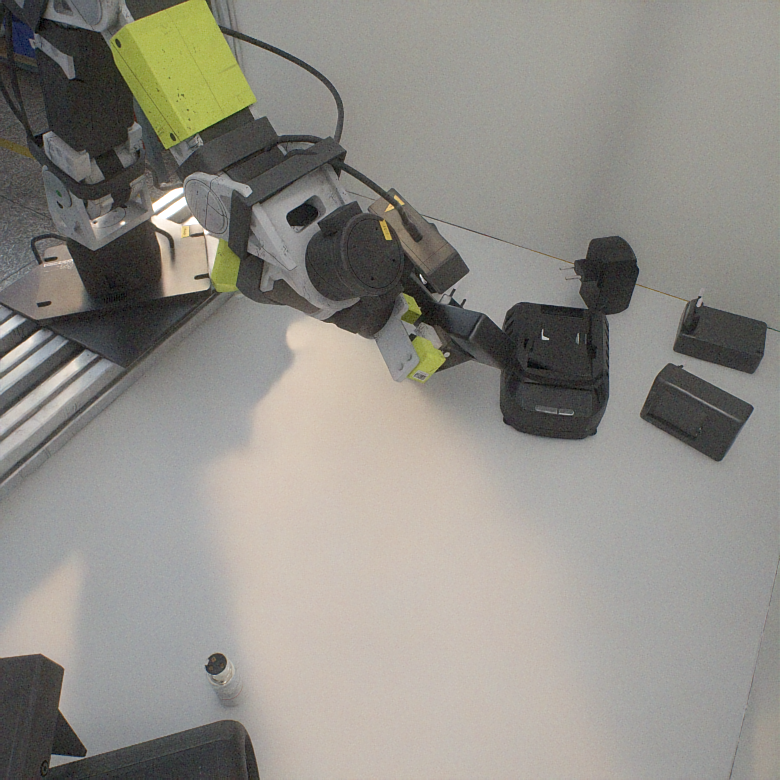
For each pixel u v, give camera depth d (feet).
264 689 1.547
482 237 2.759
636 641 1.613
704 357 2.244
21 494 1.921
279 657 1.598
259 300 1.688
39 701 0.970
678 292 2.473
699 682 1.544
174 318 2.209
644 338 2.340
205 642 1.624
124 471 1.974
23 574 1.748
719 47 1.878
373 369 2.250
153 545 1.806
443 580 1.730
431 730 1.483
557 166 2.395
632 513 1.859
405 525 1.842
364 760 1.442
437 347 1.806
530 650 1.603
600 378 1.993
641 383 2.194
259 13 2.621
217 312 2.456
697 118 2.038
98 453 2.020
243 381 2.218
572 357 2.025
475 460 1.990
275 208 1.490
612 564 1.754
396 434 2.060
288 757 1.447
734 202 2.147
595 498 1.894
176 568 1.759
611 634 1.626
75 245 2.132
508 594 1.702
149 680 1.561
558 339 2.117
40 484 1.944
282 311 2.456
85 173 1.887
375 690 1.544
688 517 1.848
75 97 1.680
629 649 1.600
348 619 1.661
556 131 2.309
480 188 2.631
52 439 1.992
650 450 2.007
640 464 1.973
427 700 1.527
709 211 2.211
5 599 1.700
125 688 1.549
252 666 1.583
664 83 2.021
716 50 1.887
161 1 1.399
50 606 1.687
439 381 2.209
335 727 1.489
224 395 2.177
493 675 1.564
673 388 1.930
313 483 1.940
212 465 1.987
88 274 2.188
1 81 1.912
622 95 2.111
